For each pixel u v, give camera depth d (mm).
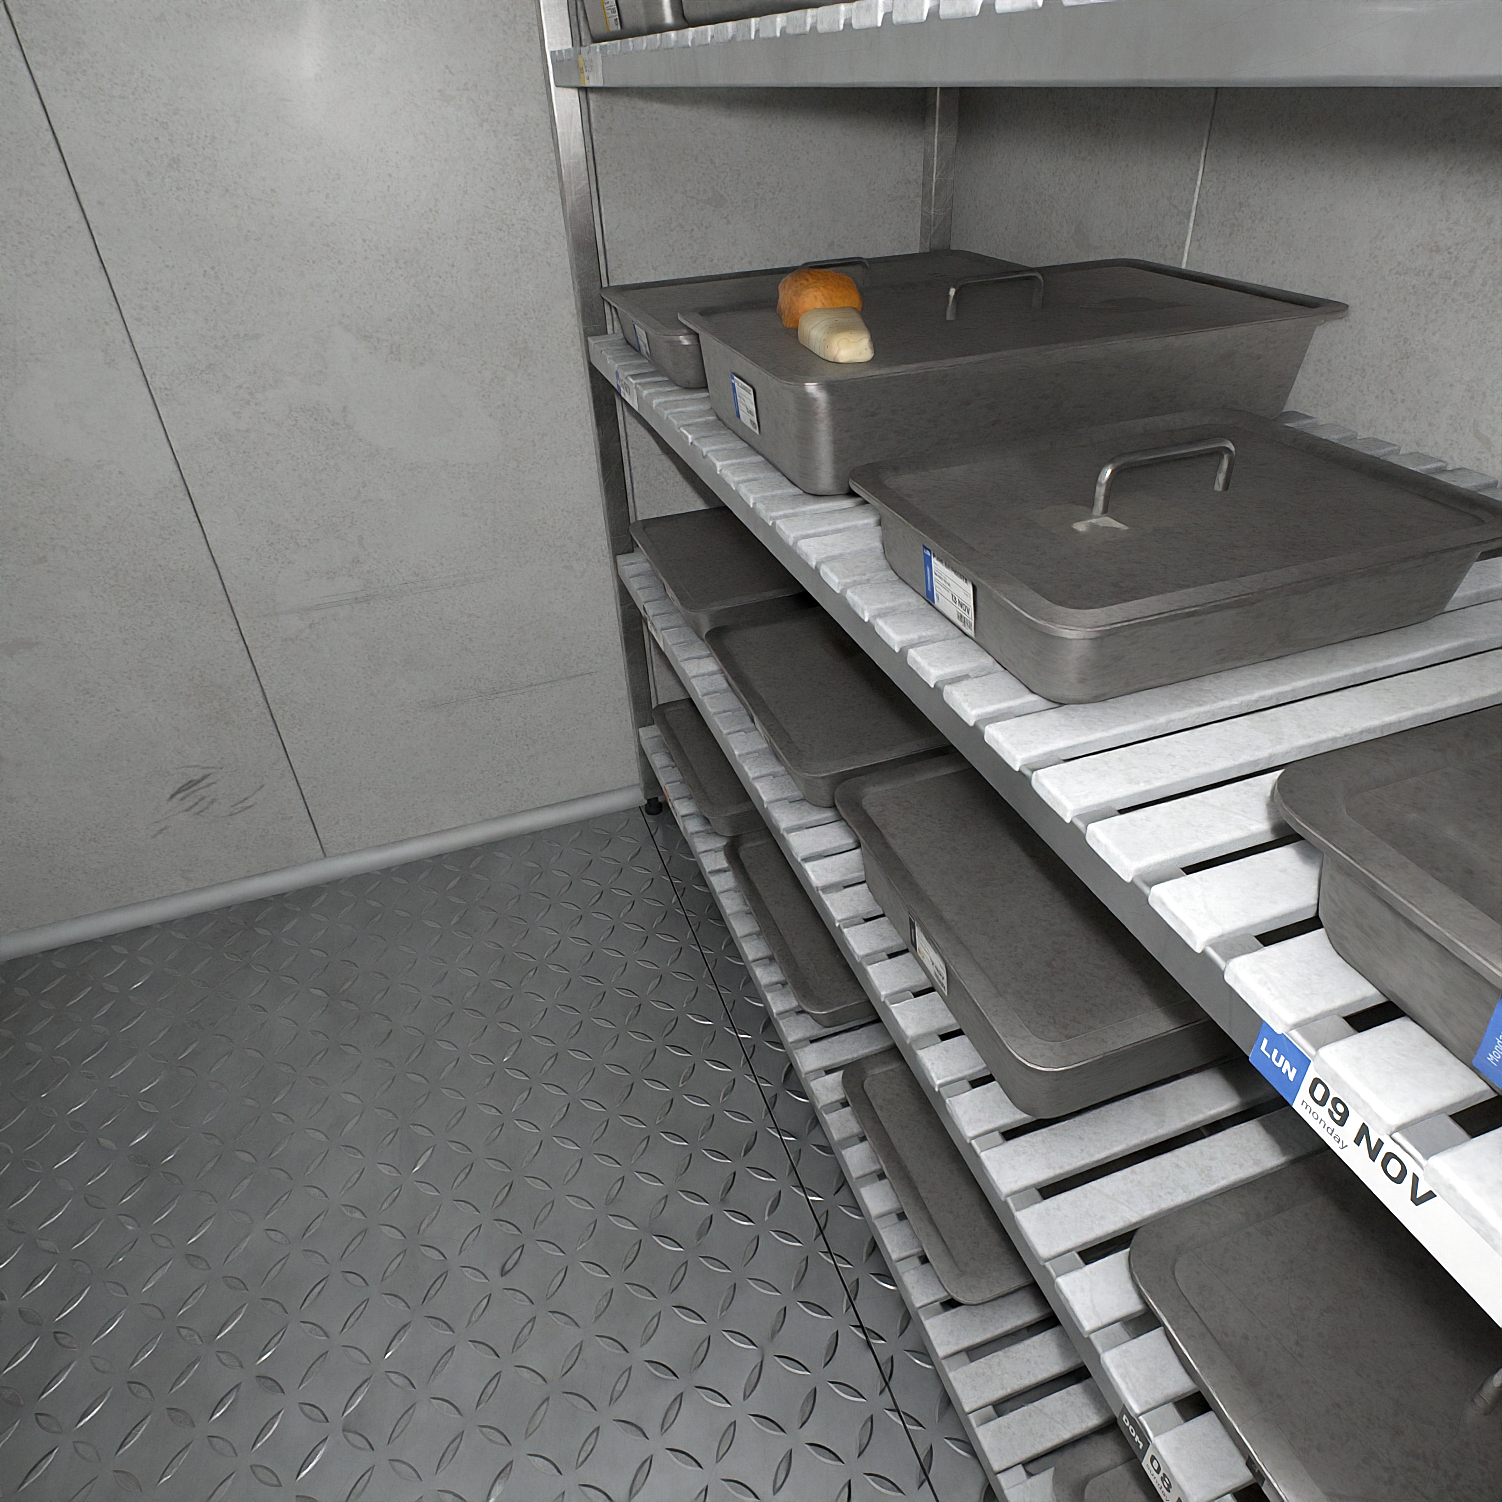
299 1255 1181
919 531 587
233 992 1530
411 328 1356
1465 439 852
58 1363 1092
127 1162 1294
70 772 1516
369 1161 1280
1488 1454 471
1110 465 594
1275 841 784
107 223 1190
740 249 1444
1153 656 530
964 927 721
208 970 1571
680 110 1327
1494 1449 473
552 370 1445
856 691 1064
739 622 1198
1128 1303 594
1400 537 562
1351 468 653
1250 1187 581
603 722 1787
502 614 1615
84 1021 1495
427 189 1279
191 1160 1292
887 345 842
